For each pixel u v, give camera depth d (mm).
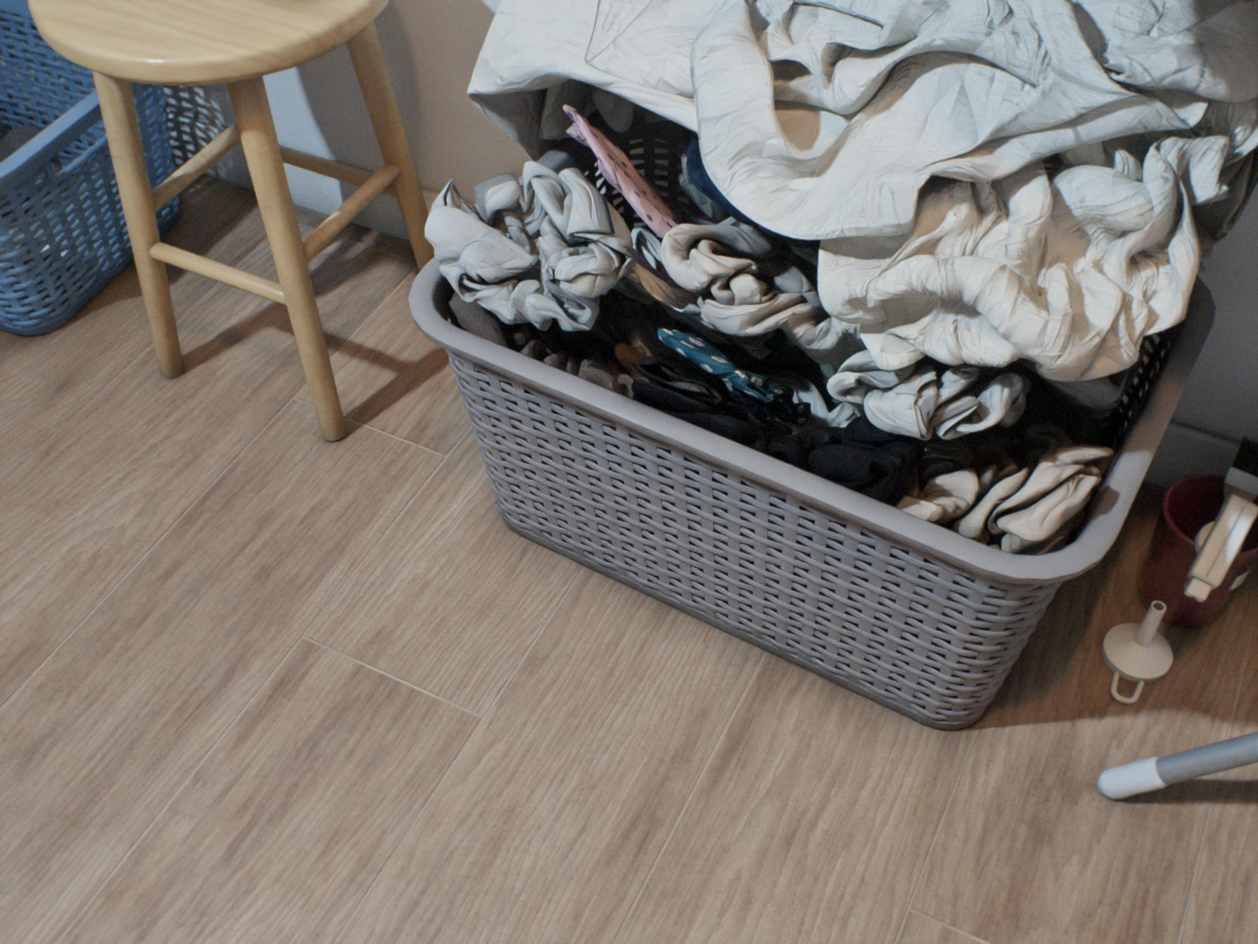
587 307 1053
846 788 1133
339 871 1090
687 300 1164
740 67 959
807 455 1019
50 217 1445
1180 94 883
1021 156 867
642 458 1106
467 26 1375
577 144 1267
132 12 1127
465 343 1083
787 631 1228
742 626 1215
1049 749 1156
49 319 1516
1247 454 1177
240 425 1429
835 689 1199
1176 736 1162
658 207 1133
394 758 1159
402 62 1451
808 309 1028
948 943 1043
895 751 1156
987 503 971
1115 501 961
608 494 1166
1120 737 1162
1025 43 871
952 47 882
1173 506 1219
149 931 1059
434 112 1480
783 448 996
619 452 1102
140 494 1366
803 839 1103
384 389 1462
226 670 1222
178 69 1082
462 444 1406
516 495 1261
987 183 893
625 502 1159
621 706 1190
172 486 1372
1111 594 1264
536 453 1180
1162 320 886
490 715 1186
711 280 1020
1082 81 866
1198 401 1275
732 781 1139
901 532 947
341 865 1094
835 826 1110
